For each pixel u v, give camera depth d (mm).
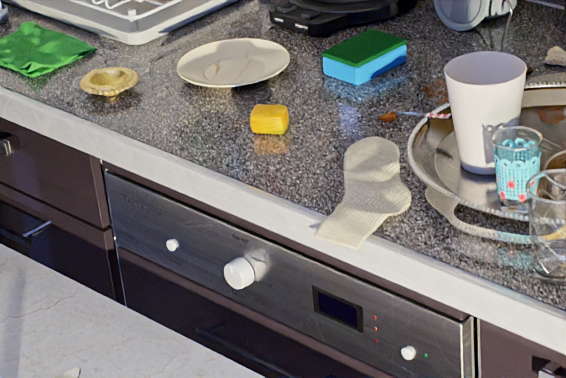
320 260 1716
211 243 1848
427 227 1589
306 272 1734
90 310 1833
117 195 1956
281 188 1693
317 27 2039
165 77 1984
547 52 1919
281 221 1667
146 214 1925
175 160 1775
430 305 1601
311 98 1888
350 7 2057
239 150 1783
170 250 1922
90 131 1869
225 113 1873
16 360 1755
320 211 1640
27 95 1975
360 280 1672
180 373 1702
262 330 1850
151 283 1990
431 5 2112
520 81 1612
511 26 2024
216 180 1723
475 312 1501
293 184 1698
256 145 1790
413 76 1916
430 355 1637
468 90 1606
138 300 2033
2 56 2081
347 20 2058
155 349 1748
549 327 1434
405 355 1662
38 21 2197
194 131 1838
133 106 1916
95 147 1877
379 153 1735
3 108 1998
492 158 1655
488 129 1631
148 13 2081
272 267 1778
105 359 1740
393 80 1911
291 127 1823
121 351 1751
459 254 1537
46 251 2158
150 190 1899
